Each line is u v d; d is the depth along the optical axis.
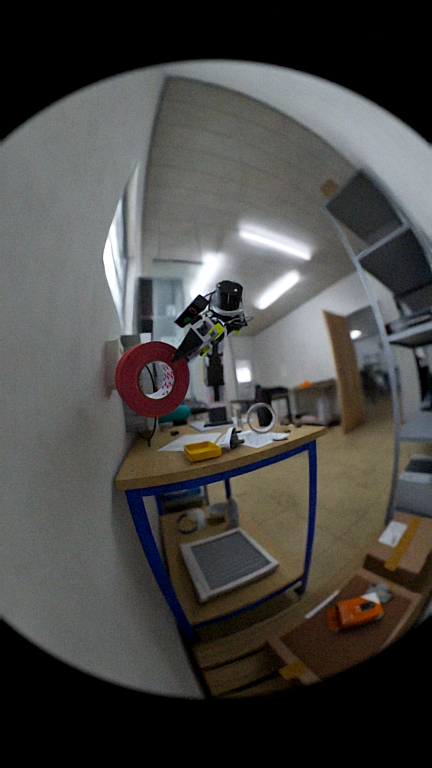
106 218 0.262
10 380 0.076
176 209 1.351
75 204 0.121
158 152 0.700
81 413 0.206
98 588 0.089
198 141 0.651
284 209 1.393
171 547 0.643
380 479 0.960
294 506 1.047
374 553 0.300
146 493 0.299
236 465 0.344
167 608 0.280
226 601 0.332
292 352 4.419
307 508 0.979
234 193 1.216
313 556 0.559
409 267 0.609
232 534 0.697
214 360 0.733
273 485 1.435
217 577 0.431
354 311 2.635
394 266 0.647
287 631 0.164
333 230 1.594
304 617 0.195
